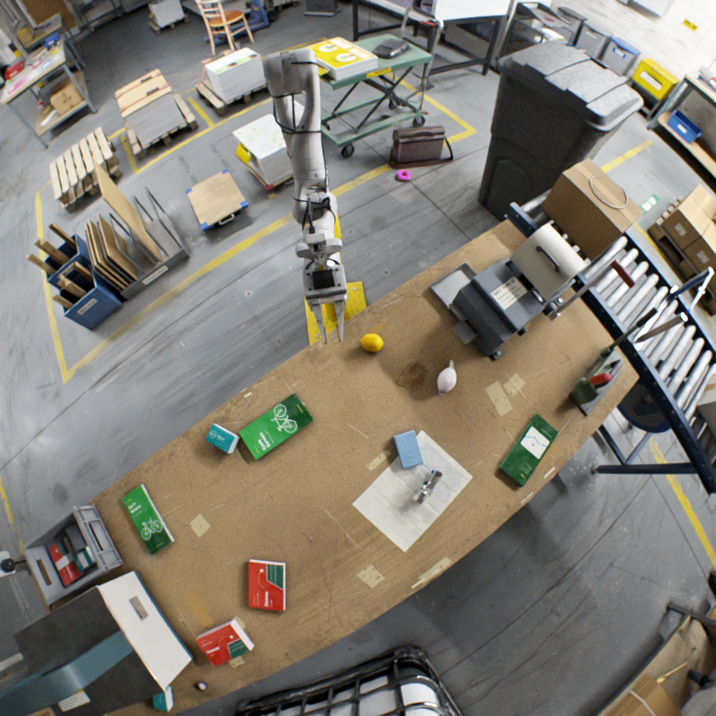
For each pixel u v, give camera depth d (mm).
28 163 2712
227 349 1968
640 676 1126
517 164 1694
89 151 2268
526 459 927
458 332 982
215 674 734
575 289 1200
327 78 1705
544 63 1131
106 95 3023
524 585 1556
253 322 2018
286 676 1403
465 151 2465
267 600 807
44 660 534
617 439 1789
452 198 2301
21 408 1837
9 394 1867
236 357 1954
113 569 811
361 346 1046
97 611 607
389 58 1778
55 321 2041
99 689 528
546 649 1418
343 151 2333
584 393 932
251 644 770
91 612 604
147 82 2196
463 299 950
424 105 2661
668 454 1742
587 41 2806
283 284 2091
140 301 2073
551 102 1155
